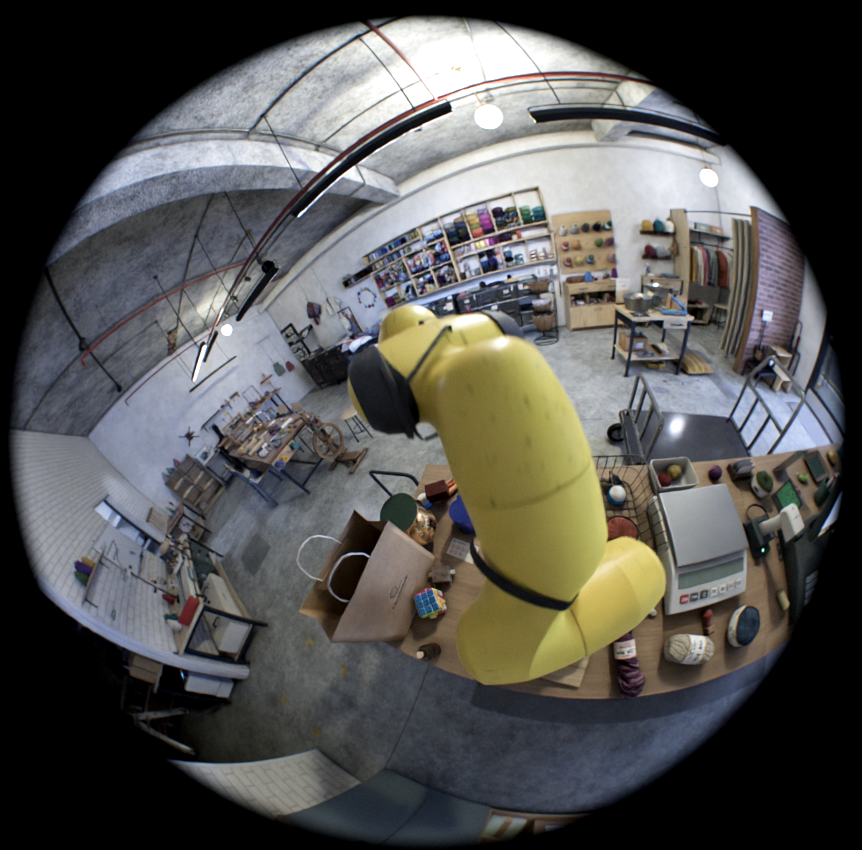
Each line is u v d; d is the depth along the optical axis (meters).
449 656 0.365
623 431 1.191
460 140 1.297
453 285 3.464
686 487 0.345
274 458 2.123
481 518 0.133
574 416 0.115
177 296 1.583
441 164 1.875
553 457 0.104
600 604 0.123
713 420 0.795
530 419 0.105
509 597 0.131
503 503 0.115
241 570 1.873
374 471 1.123
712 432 0.762
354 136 0.864
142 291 0.880
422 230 2.837
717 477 0.299
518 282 2.792
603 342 2.476
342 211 2.508
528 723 0.428
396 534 0.426
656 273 1.849
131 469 2.059
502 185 1.932
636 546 0.147
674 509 0.310
